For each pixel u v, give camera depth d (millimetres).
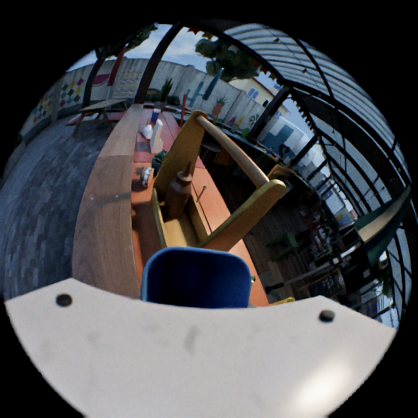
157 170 441
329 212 6212
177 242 365
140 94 860
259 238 2143
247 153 2399
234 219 147
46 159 874
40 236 630
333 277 1456
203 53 2232
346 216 8462
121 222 275
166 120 934
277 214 2999
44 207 748
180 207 362
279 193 129
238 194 2568
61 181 1013
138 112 741
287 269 2103
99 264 209
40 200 715
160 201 410
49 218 771
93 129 1847
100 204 267
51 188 877
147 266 61
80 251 196
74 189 1101
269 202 140
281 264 2086
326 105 813
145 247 325
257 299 390
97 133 1821
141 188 413
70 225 927
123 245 253
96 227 238
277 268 1983
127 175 351
